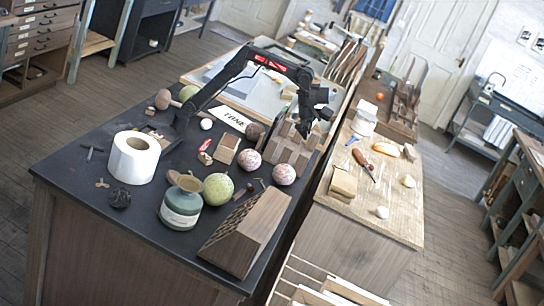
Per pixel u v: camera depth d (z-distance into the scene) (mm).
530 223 3599
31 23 3000
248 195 1743
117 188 1487
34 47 3164
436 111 6679
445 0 6132
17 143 2922
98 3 4372
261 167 1954
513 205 4428
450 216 4454
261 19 7078
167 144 1797
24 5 2847
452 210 4591
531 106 6244
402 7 6323
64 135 3216
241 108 2409
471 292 3434
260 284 2721
